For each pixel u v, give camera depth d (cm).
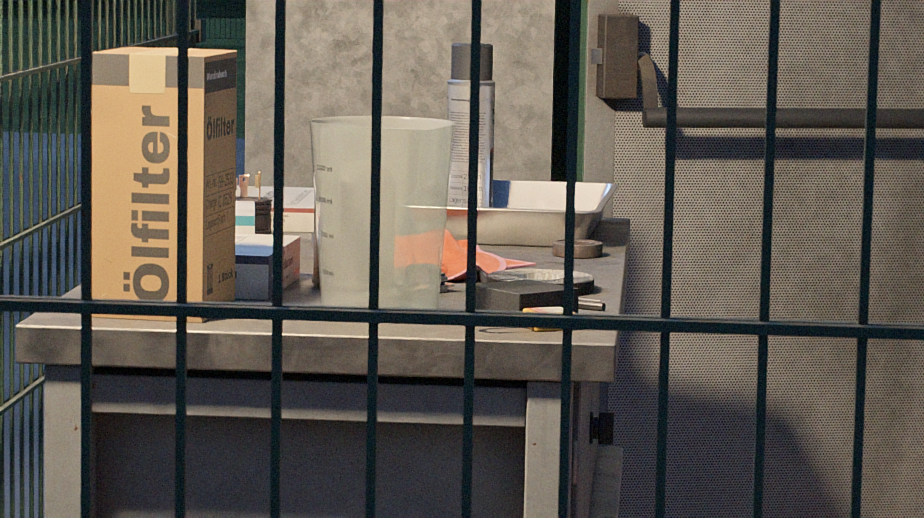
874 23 130.4
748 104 413.8
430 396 259.6
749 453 421.4
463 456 134.8
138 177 263.0
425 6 418.3
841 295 420.8
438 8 418.2
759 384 133.1
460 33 418.4
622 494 418.3
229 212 271.3
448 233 309.5
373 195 133.4
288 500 266.2
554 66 421.3
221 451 266.1
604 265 313.2
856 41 415.8
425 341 257.4
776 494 423.1
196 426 266.0
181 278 134.7
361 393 260.1
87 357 135.7
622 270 309.2
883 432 425.2
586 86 408.8
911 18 417.0
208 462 266.3
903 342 423.8
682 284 415.6
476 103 132.4
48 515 263.4
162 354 259.7
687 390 418.1
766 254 132.3
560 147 443.6
